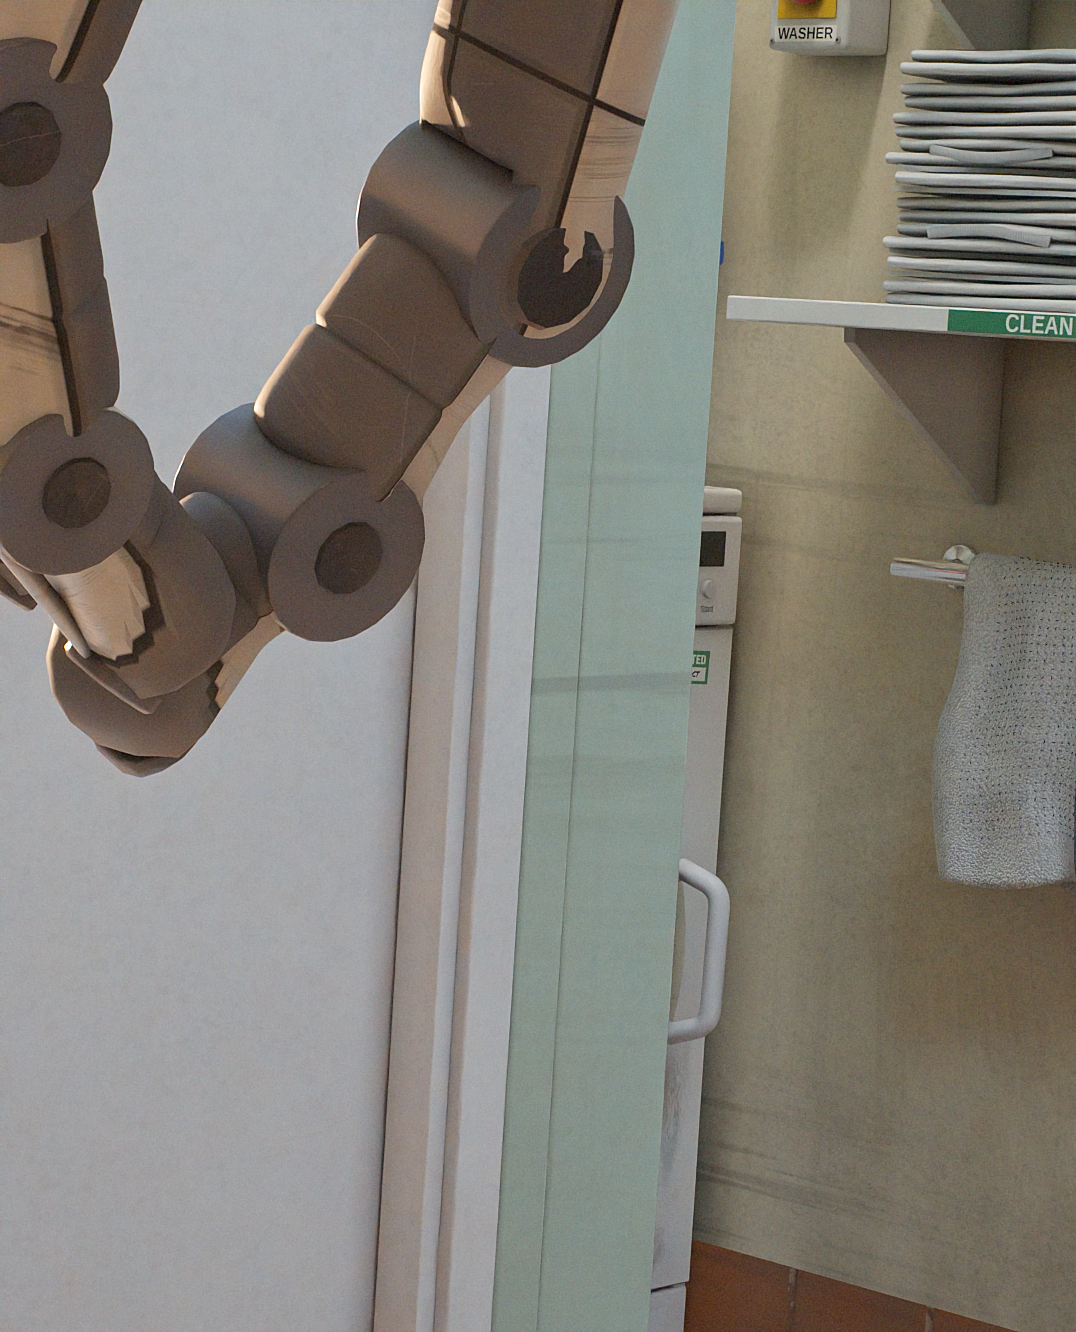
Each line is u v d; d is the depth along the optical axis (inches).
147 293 60.98
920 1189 128.54
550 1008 67.83
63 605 13.29
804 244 131.12
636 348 67.59
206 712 14.15
